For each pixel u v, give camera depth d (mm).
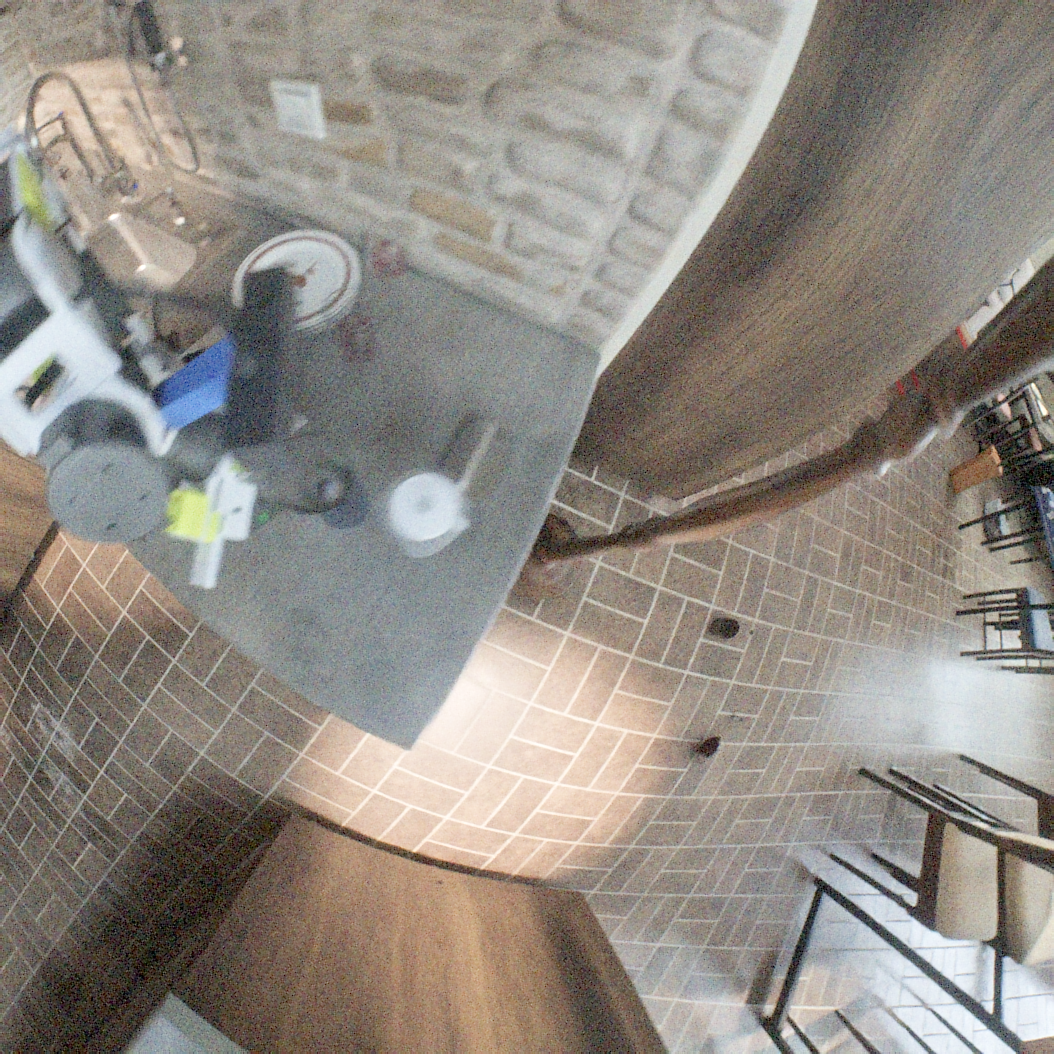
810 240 406
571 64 314
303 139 571
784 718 642
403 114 456
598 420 1061
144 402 191
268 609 404
